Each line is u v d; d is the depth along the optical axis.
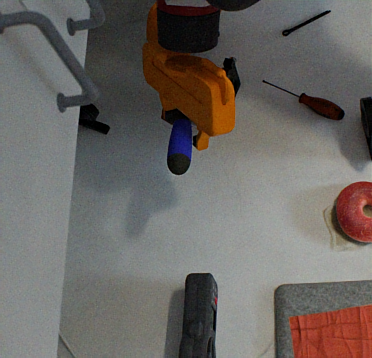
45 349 0.506
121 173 1.037
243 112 1.013
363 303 0.819
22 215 0.488
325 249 0.879
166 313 0.914
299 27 1.043
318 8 1.051
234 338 0.868
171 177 1.005
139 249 0.971
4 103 0.474
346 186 0.907
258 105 1.010
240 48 1.067
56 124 0.567
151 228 0.979
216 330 0.881
